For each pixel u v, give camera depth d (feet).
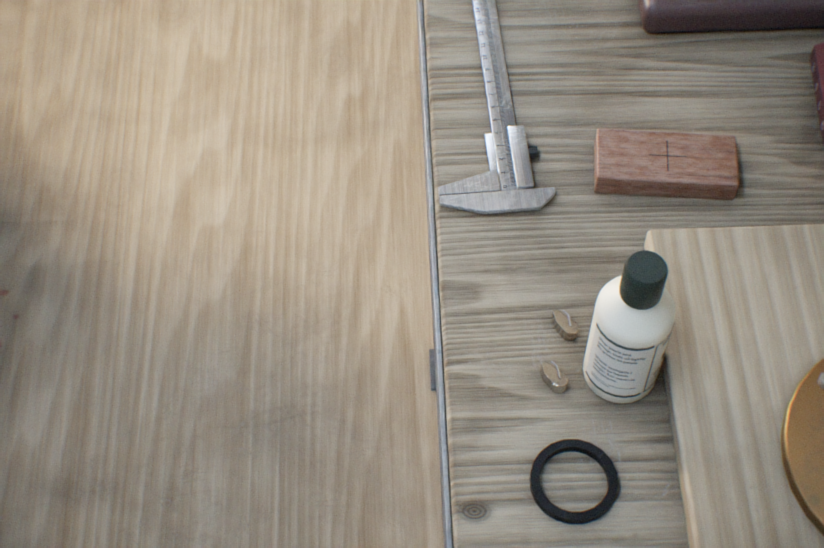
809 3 3.125
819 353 2.683
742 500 2.523
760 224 2.914
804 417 2.578
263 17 7.183
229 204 6.561
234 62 7.024
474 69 3.143
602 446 2.647
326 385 6.048
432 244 2.905
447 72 3.139
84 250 6.429
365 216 6.519
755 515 2.508
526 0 3.253
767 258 2.799
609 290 2.519
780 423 2.604
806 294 2.753
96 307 6.266
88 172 6.666
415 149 6.724
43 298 6.294
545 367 2.701
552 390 2.706
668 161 2.929
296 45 7.081
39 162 6.700
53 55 7.058
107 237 6.467
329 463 5.853
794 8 3.127
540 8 3.239
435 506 5.747
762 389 2.642
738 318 2.725
